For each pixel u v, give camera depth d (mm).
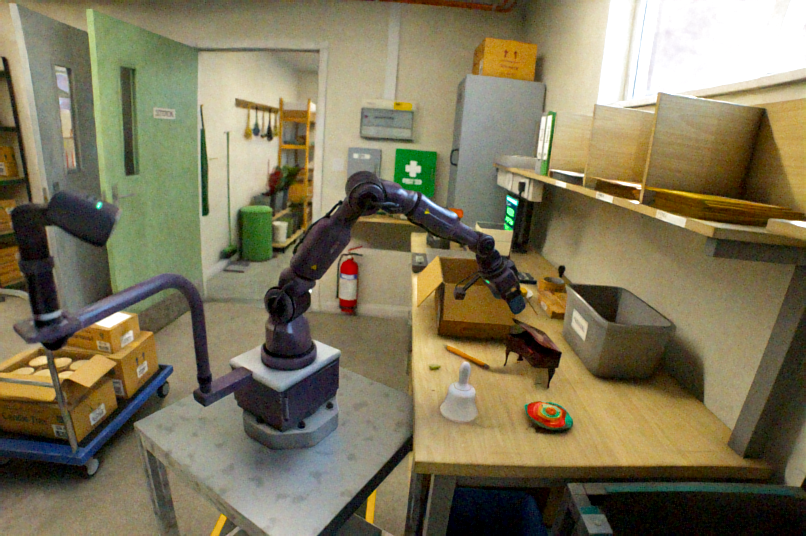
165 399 2083
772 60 856
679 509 586
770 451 693
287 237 5277
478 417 789
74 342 1762
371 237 3232
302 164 6711
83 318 467
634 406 842
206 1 2736
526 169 1807
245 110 4397
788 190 667
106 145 2107
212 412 971
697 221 599
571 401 856
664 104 727
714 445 719
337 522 739
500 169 2165
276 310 854
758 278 756
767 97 755
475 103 2218
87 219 402
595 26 1582
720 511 589
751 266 776
